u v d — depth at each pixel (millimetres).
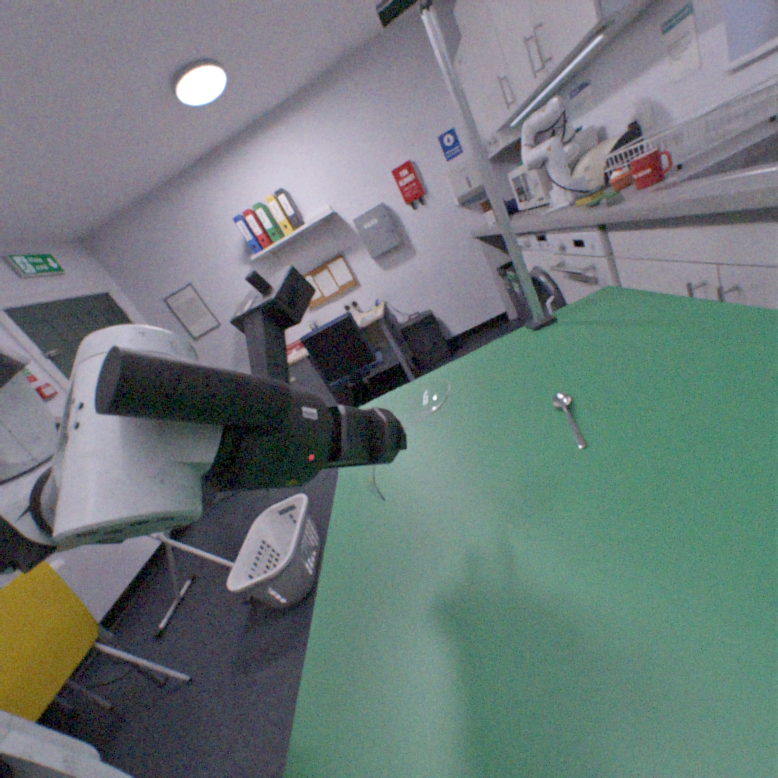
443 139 2787
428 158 2841
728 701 221
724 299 839
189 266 3181
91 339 202
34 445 333
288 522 1891
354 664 358
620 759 222
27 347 2294
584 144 1886
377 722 304
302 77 2535
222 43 1861
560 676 272
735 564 279
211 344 3463
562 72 1578
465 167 2759
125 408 159
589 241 1308
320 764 298
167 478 182
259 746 1101
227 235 3077
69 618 1205
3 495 310
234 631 1578
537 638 301
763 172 706
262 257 3067
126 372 155
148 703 1461
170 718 1347
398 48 2576
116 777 272
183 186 2934
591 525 364
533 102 1911
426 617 364
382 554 469
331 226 3042
